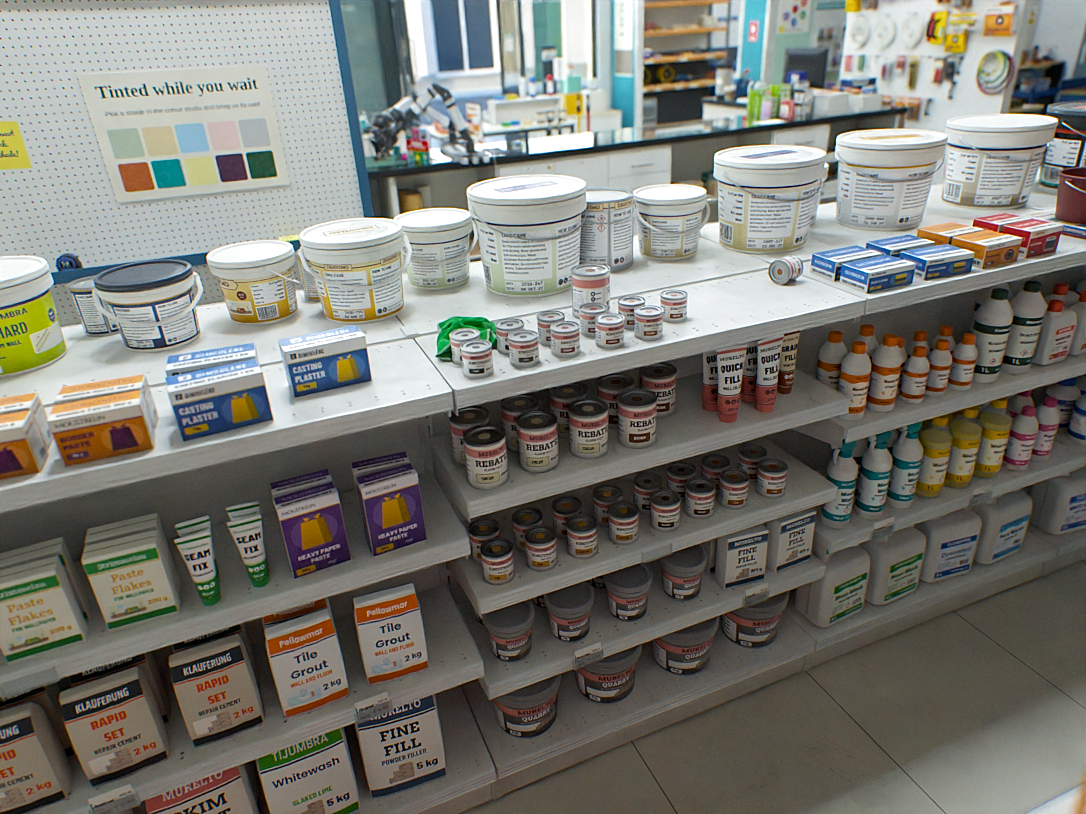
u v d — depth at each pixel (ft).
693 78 42.528
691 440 5.697
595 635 6.320
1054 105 8.742
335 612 6.267
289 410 4.592
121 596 4.525
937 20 22.080
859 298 5.846
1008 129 7.555
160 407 4.713
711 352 5.892
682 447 5.689
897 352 6.357
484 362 4.836
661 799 6.501
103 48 8.512
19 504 4.002
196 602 4.800
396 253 5.845
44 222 8.937
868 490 7.003
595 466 5.432
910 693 7.375
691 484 6.286
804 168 6.612
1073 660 7.667
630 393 5.699
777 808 6.388
